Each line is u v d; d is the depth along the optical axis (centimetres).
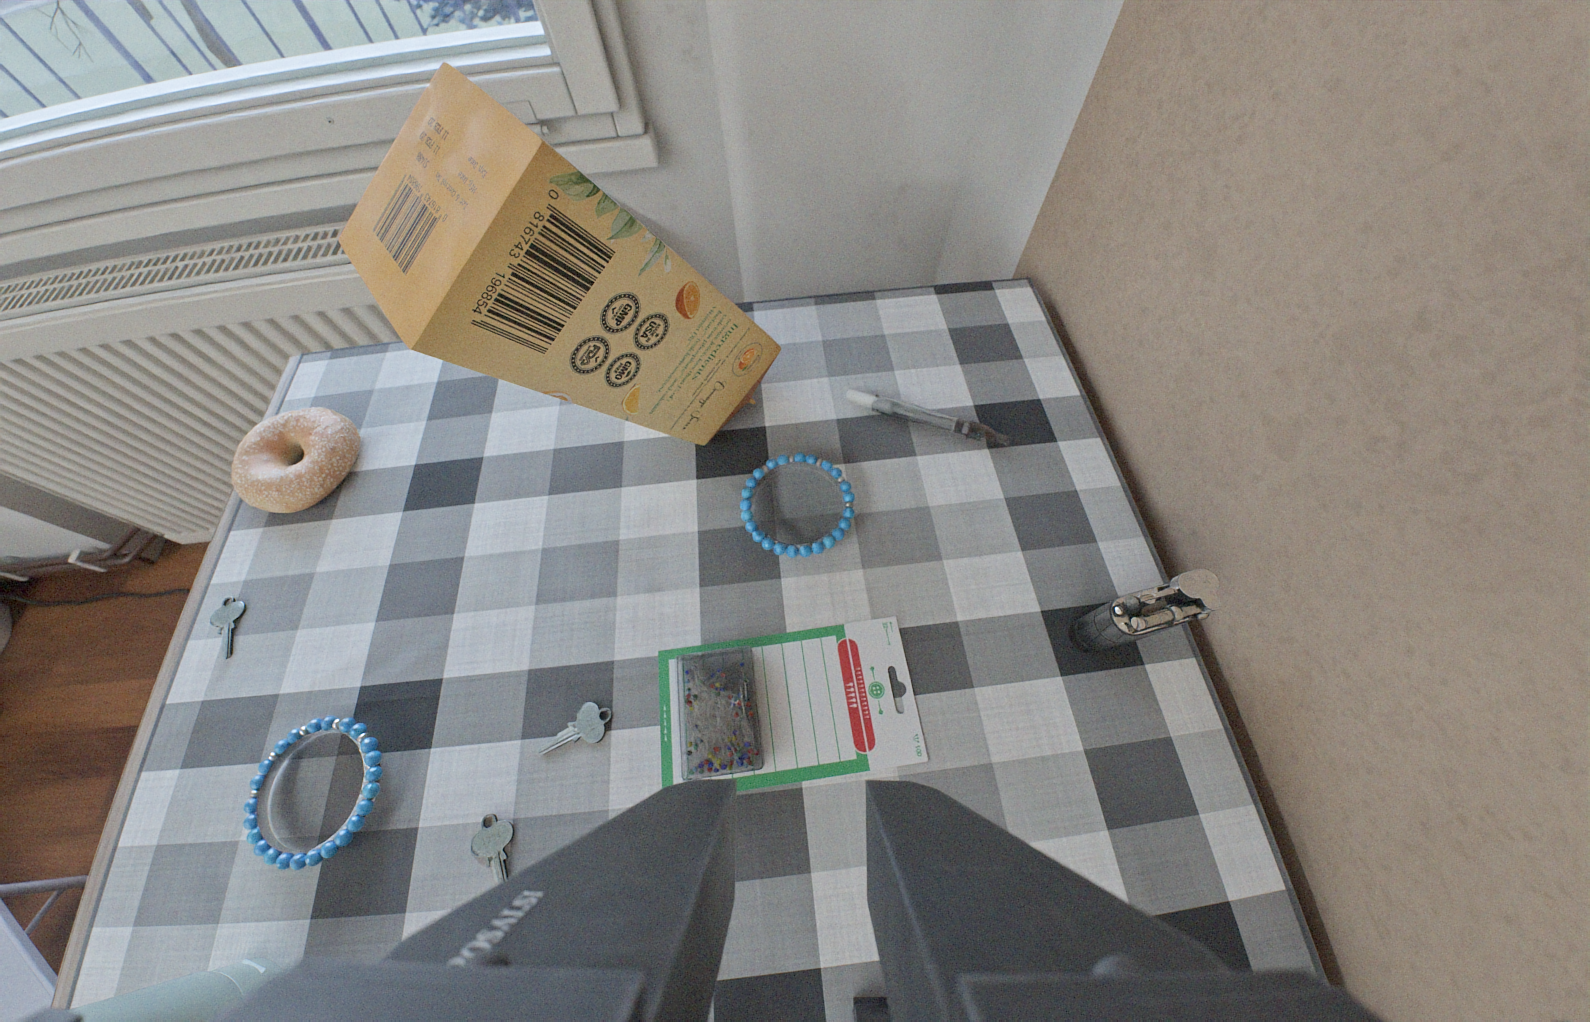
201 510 98.0
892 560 33.3
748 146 55.8
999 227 53.6
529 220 18.4
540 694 30.1
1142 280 34.2
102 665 106.6
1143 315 34.6
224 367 68.0
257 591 33.5
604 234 20.8
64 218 56.5
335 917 25.3
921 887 7.2
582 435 38.3
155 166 52.2
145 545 111.4
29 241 57.3
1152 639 30.5
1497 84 15.3
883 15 46.2
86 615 112.0
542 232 19.0
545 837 26.8
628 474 36.7
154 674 105.6
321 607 32.8
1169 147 30.3
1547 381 15.4
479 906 6.7
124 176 52.5
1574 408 14.8
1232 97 25.6
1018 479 35.7
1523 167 15.1
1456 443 18.3
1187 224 29.9
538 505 35.8
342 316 62.6
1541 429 15.7
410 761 28.6
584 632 31.7
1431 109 17.4
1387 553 21.2
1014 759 27.9
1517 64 14.6
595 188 19.3
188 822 27.3
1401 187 18.9
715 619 31.9
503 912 6.6
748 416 38.7
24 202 52.6
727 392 34.2
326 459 35.4
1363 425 21.6
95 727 100.7
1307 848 25.9
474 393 40.5
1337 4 19.8
